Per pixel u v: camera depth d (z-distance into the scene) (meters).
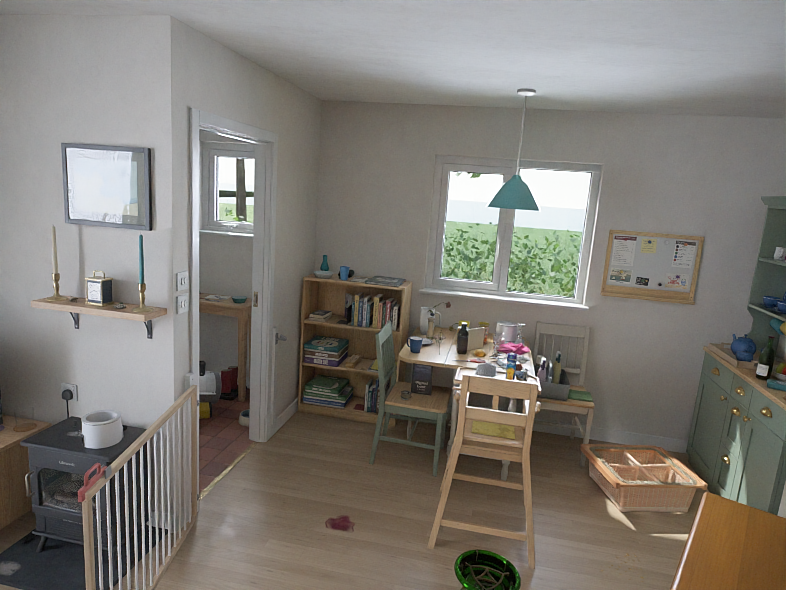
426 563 2.553
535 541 2.779
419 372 3.477
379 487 3.181
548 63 2.517
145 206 2.346
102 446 2.272
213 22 2.249
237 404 4.224
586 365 3.975
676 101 3.160
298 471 3.295
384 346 3.478
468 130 3.851
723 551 1.618
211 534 2.650
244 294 4.438
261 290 3.427
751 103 3.067
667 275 3.743
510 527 2.883
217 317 4.526
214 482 3.103
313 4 1.940
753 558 1.595
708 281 3.706
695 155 3.585
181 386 2.567
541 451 3.795
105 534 2.319
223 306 4.128
